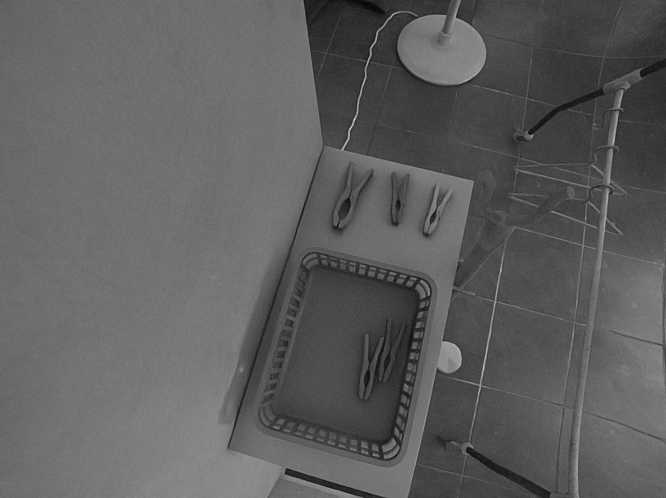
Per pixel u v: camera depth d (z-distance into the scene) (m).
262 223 0.357
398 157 1.498
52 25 0.115
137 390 0.208
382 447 0.430
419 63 1.576
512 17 1.677
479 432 1.231
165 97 0.169
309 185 0.514
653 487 1.192
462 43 1.590
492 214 0.289
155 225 0.189
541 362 1.284
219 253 0.277
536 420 1.235
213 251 0.266
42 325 0.134
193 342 0.271
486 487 1.186
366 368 0.440
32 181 0.116
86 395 0.166
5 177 0.110
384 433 0.432
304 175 0.472
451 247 0.490
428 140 1.515
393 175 0.507
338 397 0.443
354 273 0.467
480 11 1.690
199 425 0.323
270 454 0.431
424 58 1.577
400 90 1.579
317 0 1.667
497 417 1.241
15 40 0.109
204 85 0.198
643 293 1.338
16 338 0.127
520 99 1.560
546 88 1.573
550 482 1.187
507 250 1.390
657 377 1.265
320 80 1.600
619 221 1.411
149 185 0.175
